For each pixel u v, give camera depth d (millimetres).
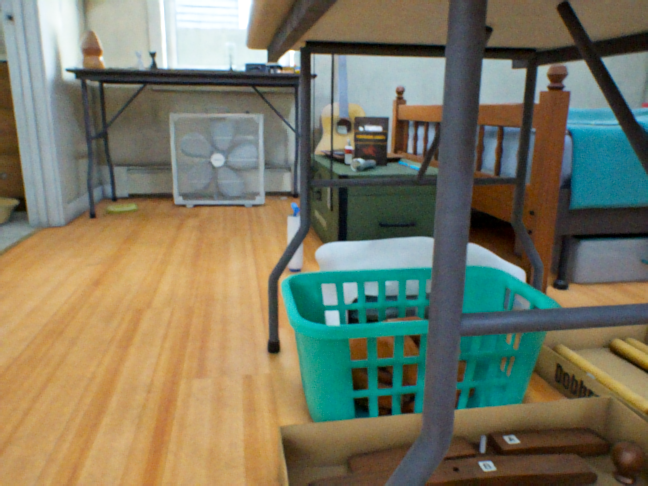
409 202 1858
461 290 386
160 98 3245
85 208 2918
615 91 571
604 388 954
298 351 1034
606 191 1632
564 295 1653
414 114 2616
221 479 816
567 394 1055
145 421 964
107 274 1809
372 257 1518
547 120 1494
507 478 775
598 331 1263
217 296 1609
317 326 846
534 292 1022
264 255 2066
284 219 2744
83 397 1042
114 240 2272
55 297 1585
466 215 371
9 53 2311
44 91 2371
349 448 840
